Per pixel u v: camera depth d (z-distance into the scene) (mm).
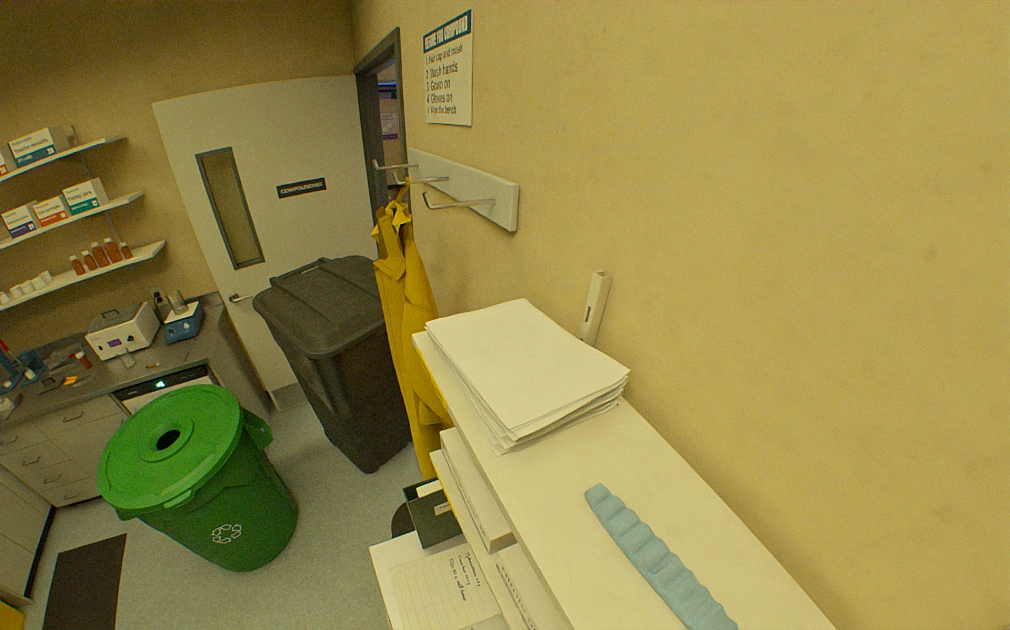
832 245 182
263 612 1431
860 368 184
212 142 1300
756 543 267
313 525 1819
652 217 319
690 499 306
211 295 1876
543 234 502
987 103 73
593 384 376
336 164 1701
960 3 59
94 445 1480
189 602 1398
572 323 502
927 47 86
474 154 620
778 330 237
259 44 1213
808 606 218
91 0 711
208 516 1196
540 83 391
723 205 248
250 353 2062
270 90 1303
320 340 1233
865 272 167
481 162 605
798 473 243
